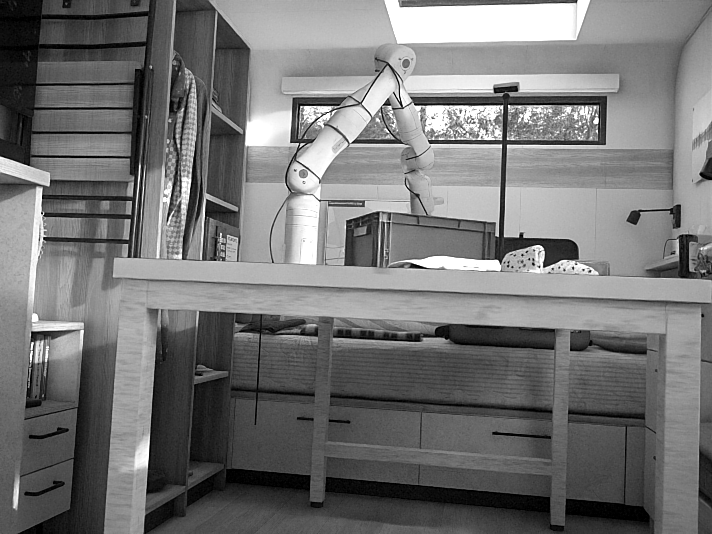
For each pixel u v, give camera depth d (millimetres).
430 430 2551
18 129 2039
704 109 3233
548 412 2526
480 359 2559
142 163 1977
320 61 4104
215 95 2622
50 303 2057
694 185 3414
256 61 4166
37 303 2064
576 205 3884
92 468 1997
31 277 1330
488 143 4004
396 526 2287
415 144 2109
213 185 2714
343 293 1056
